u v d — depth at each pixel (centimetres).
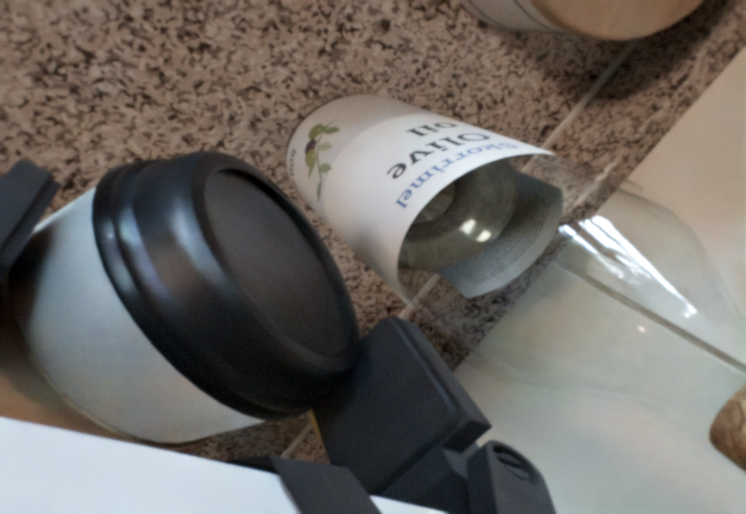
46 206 8.4
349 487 5.2
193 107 25.5
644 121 28.4
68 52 22.9
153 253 8.7
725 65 27.9
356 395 12.1
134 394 9.2
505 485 8.7
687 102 28.3
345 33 26.0
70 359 9.1
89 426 9.5
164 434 10.2
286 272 11.6
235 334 8.8
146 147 25.7
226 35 24.5
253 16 24.4
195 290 8.6
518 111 31.1
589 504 23.6
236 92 25.8
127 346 8.8
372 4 25.8
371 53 26.9
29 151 24.2
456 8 27.1
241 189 11.8
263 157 27.7
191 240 8.8
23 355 9.1
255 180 12.5
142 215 9.1
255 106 26.4
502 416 28.7
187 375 8.7
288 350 9.3
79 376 9.1
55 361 9.1
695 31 28.5
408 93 28.5
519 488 8.9
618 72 31.2
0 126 23.4
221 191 10.9
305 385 10.0
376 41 26.7
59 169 25.0
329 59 26.4
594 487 23.7
